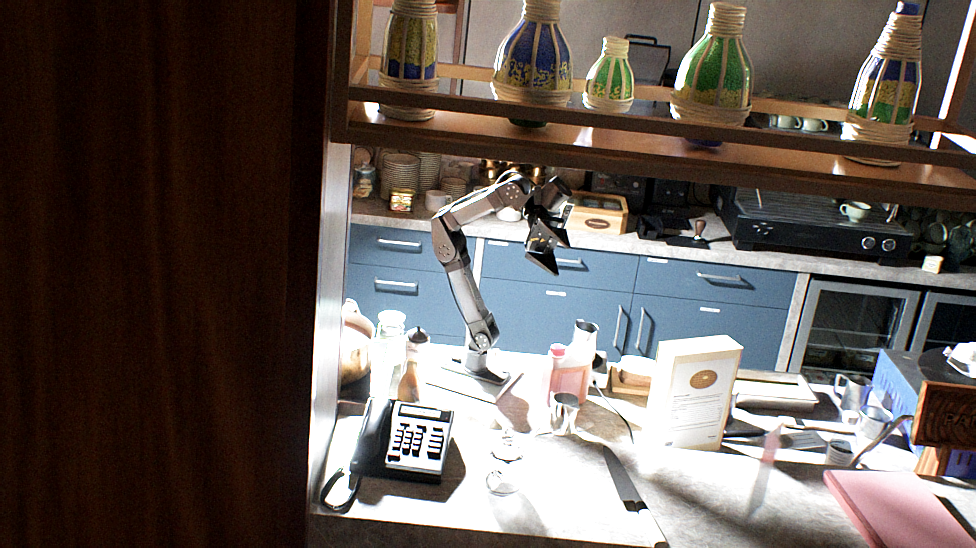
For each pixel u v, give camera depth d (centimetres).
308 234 167.8
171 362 177.4
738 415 276.0
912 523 207.4
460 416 251.7
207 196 165.8
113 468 185.8
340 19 160.0
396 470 204.9
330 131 169.1
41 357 177.4
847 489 216.5
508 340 411.1
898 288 401.4
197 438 183.1
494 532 194.1
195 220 167.4
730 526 204.0
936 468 232.4
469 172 437.0
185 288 172.0
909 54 171.7
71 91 159.5
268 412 180.9
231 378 178.4
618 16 422.6
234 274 170.9
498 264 398.7
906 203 170.1
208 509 188.9
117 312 173.9
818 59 428.1
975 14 183.6
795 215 397.0
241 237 168.4
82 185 165.4
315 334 175.5
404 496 201.3
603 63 180.5
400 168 397.9
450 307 406.0
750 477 221.5
